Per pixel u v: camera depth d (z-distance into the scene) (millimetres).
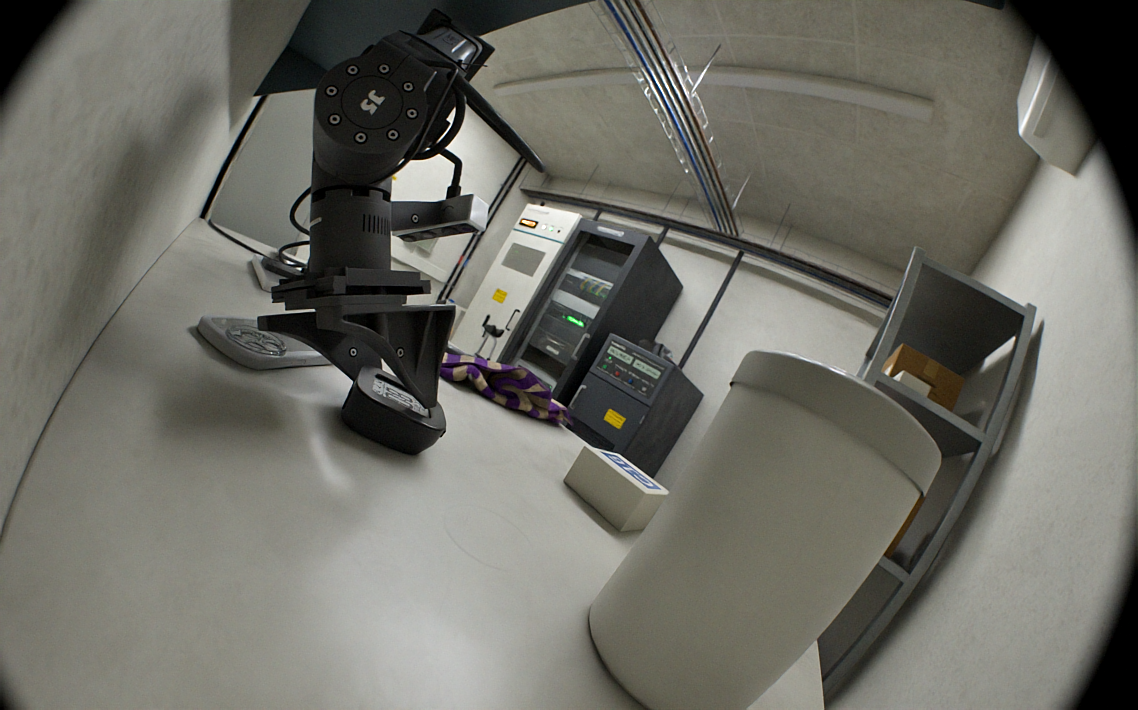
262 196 869
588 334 2346
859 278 2050
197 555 97
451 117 2923
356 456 224
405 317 245
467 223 283
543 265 2799
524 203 3955
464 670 122
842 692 666
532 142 3353
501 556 210
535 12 276
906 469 106
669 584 149
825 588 117
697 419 2610
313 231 209
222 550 106
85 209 72
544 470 397
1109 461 191
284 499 152
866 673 628
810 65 1065
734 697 128
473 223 284
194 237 480
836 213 1884
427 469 262
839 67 975
